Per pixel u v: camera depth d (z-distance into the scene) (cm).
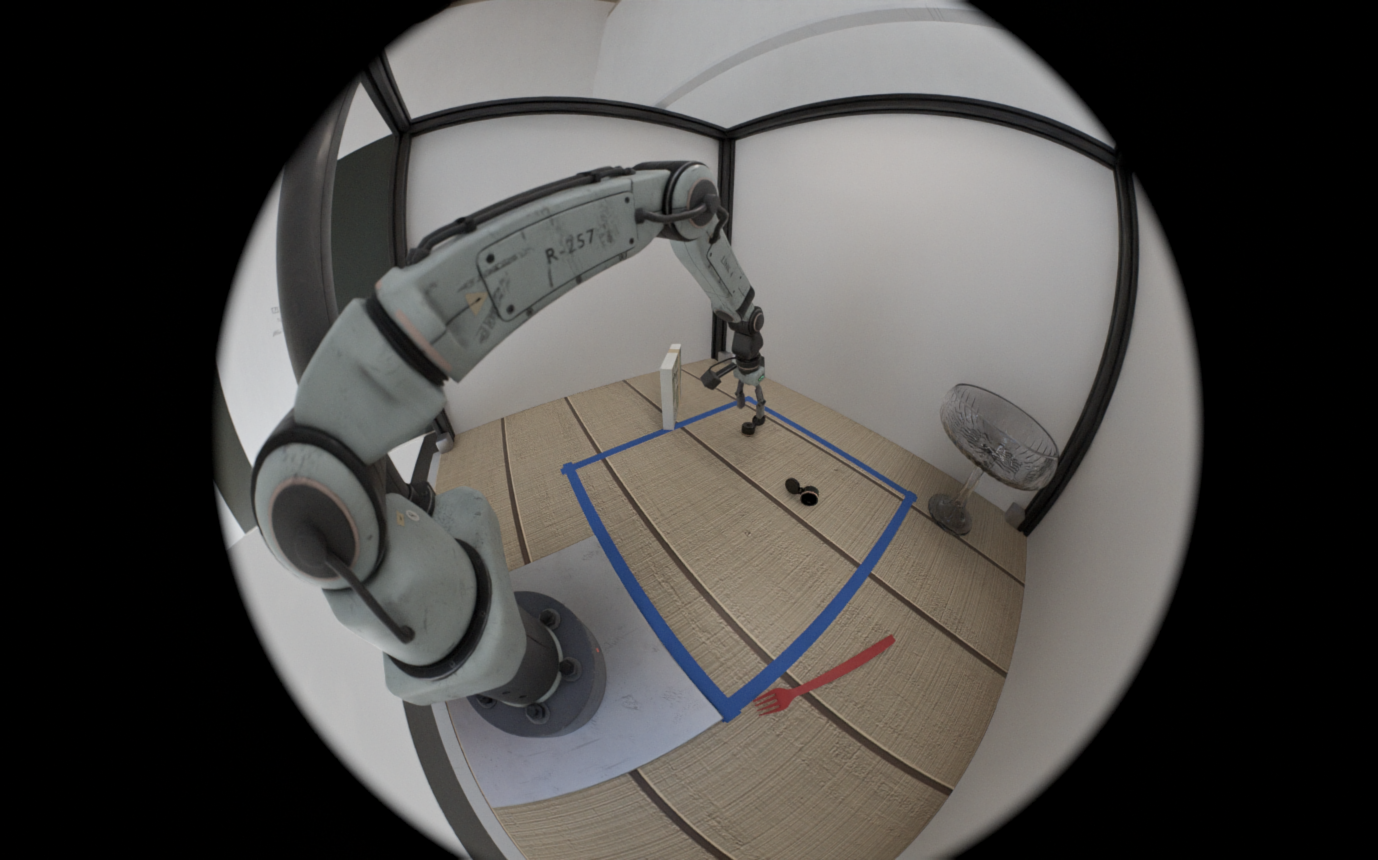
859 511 43.6
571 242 11.4
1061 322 20.5
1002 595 23.7
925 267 41.3
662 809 8.8
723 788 11.4
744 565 35.8
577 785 9.3
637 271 71.9
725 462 54.5
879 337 56.5
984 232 27.4
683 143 56.5
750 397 78.2
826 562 35.6
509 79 63.4
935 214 34.0
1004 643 17.0
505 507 40.7
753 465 53.9
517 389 65.5
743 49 19.2
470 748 8.2
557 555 33.6
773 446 59.3
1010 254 24.9
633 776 12.0
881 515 42.4
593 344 74.5
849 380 67.1
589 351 74.7
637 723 17.0
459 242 6.8
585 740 14.2
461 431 58.4
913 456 56.6
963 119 15.4
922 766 8.1
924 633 23.6
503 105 22.7
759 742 16.0
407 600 6.1
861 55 19.5
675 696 20.1
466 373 9.8
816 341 71.3
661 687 20.8
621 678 21.2
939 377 47.4
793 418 69.4
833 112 34.2
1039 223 16.3
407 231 27.7
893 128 28.8
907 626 25.2
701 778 12.5
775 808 8.7
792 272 68.8
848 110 31.4
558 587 29.5
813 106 35.7
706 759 14.5
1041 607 15.2
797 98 41.3
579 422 64.8
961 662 18.0
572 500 44.1
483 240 7.5
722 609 30.2
